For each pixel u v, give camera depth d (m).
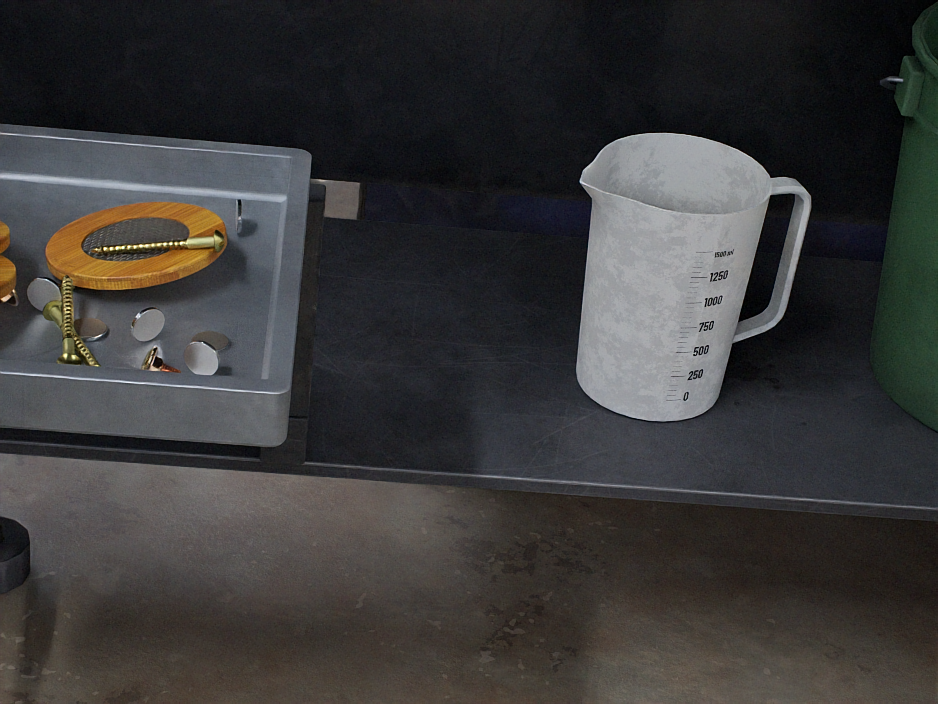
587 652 1.614
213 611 1.609
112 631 1.578
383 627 1.614
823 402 1.548
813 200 1.759
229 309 1.171
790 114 1.717
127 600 1.610
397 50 1.680
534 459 1.448
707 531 1.761
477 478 1.427
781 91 1.706
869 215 1.767
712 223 1.411
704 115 1.716
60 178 1.272
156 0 1.654
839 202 1.760
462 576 1.677
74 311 1.152
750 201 1.492
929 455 1.503
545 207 1.819
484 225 1.827
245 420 1.062
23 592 1.605
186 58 1.680
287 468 1.420
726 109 1.713
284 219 1.204
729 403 1.533
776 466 1.472
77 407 1.056
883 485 1.466
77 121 1.707
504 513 1.753
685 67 1.693
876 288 1.699
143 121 1.708
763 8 1.668
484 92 1.701
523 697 1.564
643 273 1.437
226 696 1.531
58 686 1.522
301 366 1.372
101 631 1.577
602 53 1.685
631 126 1.720
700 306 1.449
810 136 1.728
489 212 1.821
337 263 1.644
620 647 1.623
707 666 1.615
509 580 1.679
